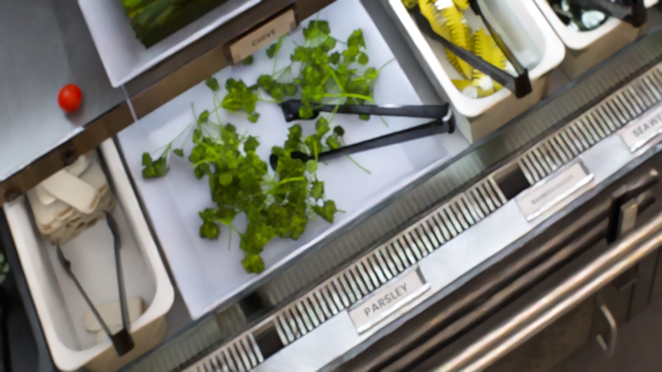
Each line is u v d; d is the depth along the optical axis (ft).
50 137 3.994
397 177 4.800
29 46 4.215
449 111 4.592
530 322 4.930
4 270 4.780
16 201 4.718
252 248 4.470
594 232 4.877
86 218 4.845
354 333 4.458
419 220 4.676
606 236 4.972
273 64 5.173
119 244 4.664
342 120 4.976
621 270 5.007
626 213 4.794
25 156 3.969
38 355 4.274
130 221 4.707
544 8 4.728
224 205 4.848
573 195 4.619
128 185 4.578
